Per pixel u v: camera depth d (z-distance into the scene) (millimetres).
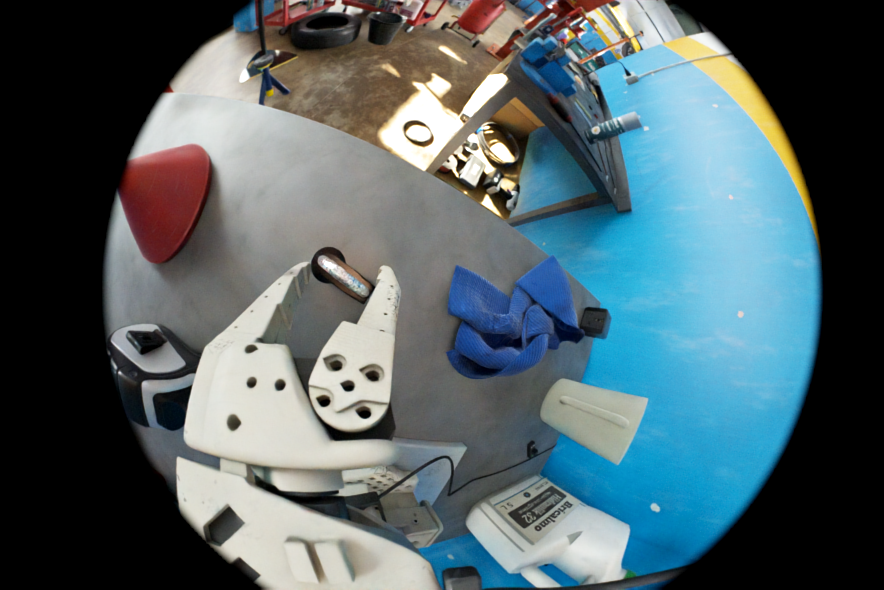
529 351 179
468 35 1143
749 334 133
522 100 344
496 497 228
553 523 154
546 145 1054
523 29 318
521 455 270
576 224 727
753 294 137
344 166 131
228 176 73
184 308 57
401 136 961
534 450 267
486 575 110
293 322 118
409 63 892
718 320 224
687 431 198
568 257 722
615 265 543
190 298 62
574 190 777
